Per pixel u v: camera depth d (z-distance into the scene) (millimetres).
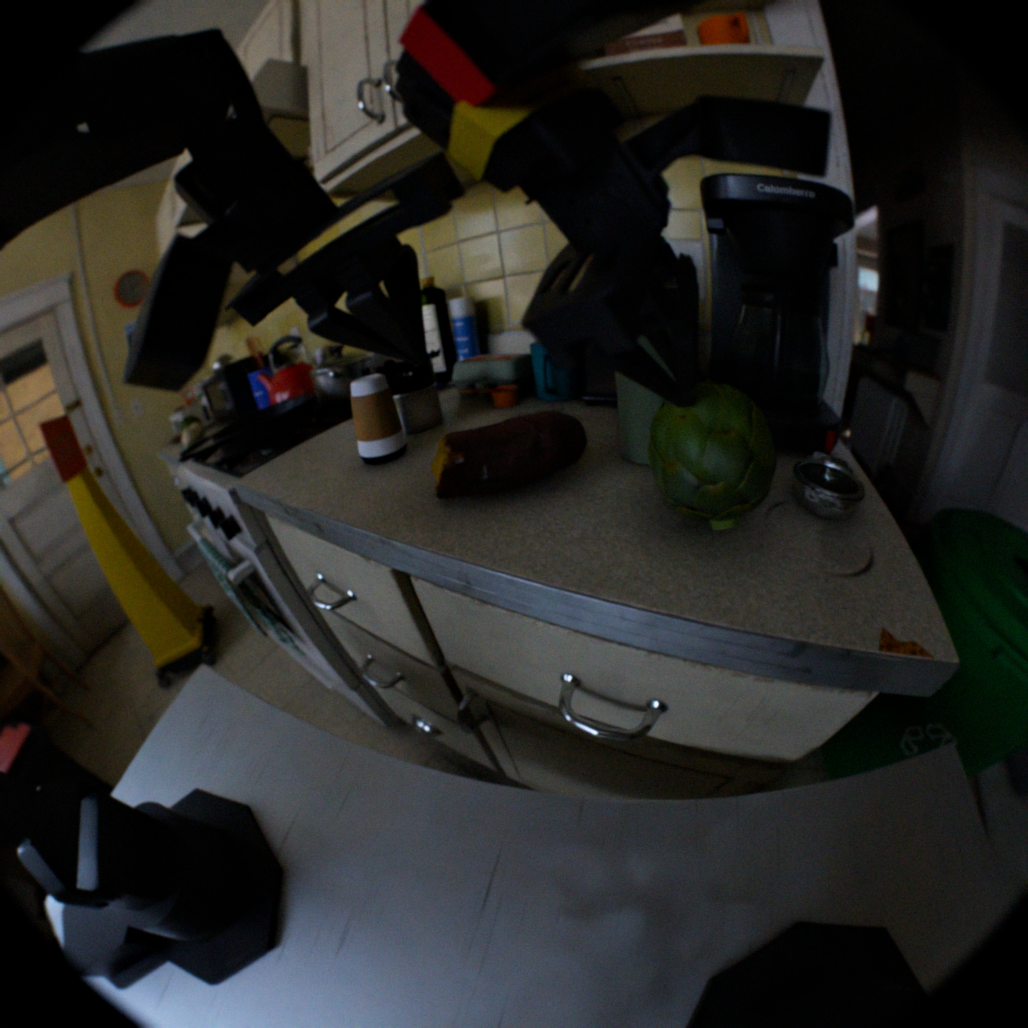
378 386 383
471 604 317
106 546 795
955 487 1083
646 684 263
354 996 77
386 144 343
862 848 114
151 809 129
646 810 220
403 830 221
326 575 491
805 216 194
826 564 190
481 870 190
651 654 241
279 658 1231
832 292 386
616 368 169
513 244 637
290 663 1210
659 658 239
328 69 241
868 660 127
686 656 194
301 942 109
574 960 115
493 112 69
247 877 145
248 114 52
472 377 626
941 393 972
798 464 262
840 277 362
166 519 1652
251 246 94
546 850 203
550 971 109
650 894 154
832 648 139
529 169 86
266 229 89
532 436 302
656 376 175
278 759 271
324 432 620
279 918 123
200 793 206
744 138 56
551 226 581
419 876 184
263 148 67
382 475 397
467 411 577
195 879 100
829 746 613
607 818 221
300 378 876
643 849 190
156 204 908
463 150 92
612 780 437
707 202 251
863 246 2936
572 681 303
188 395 1386
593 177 101
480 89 59
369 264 133
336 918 138
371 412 388
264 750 278
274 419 566
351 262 128
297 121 342
